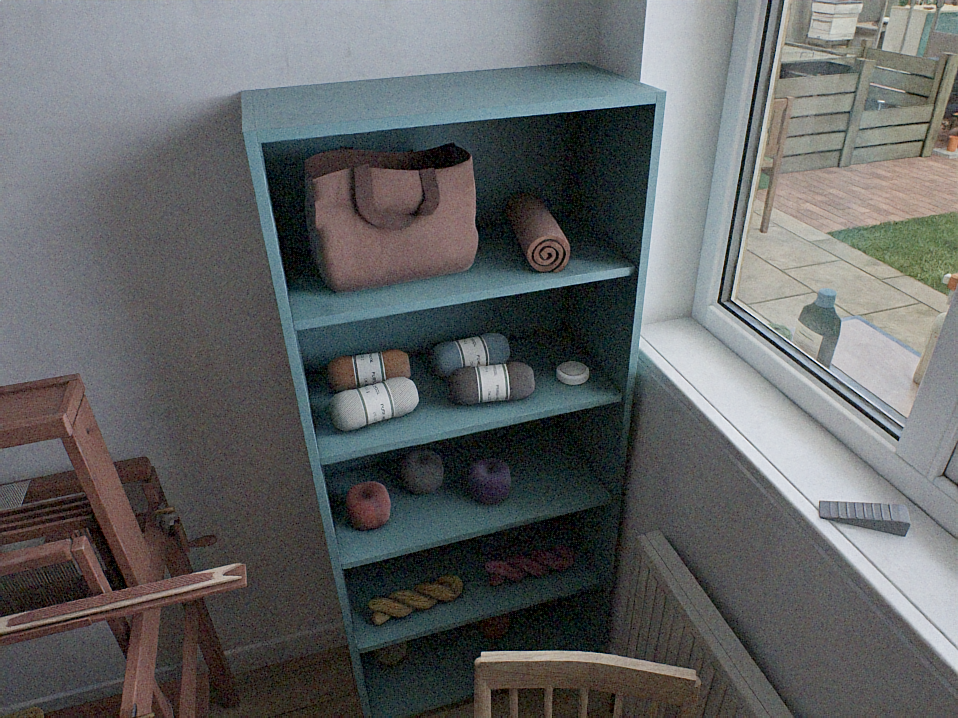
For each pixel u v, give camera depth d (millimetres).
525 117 1360
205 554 1697
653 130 1121
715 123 1309
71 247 1245
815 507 1027
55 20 1067
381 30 1218
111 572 1223
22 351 1313
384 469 1672
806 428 1183
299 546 1776
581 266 1266
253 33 1160
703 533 1293
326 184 1112
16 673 1711
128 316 1341
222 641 1868
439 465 1578
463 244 1222
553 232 1220
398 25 1222
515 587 1715
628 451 1554
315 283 1235
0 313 1265
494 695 1860
